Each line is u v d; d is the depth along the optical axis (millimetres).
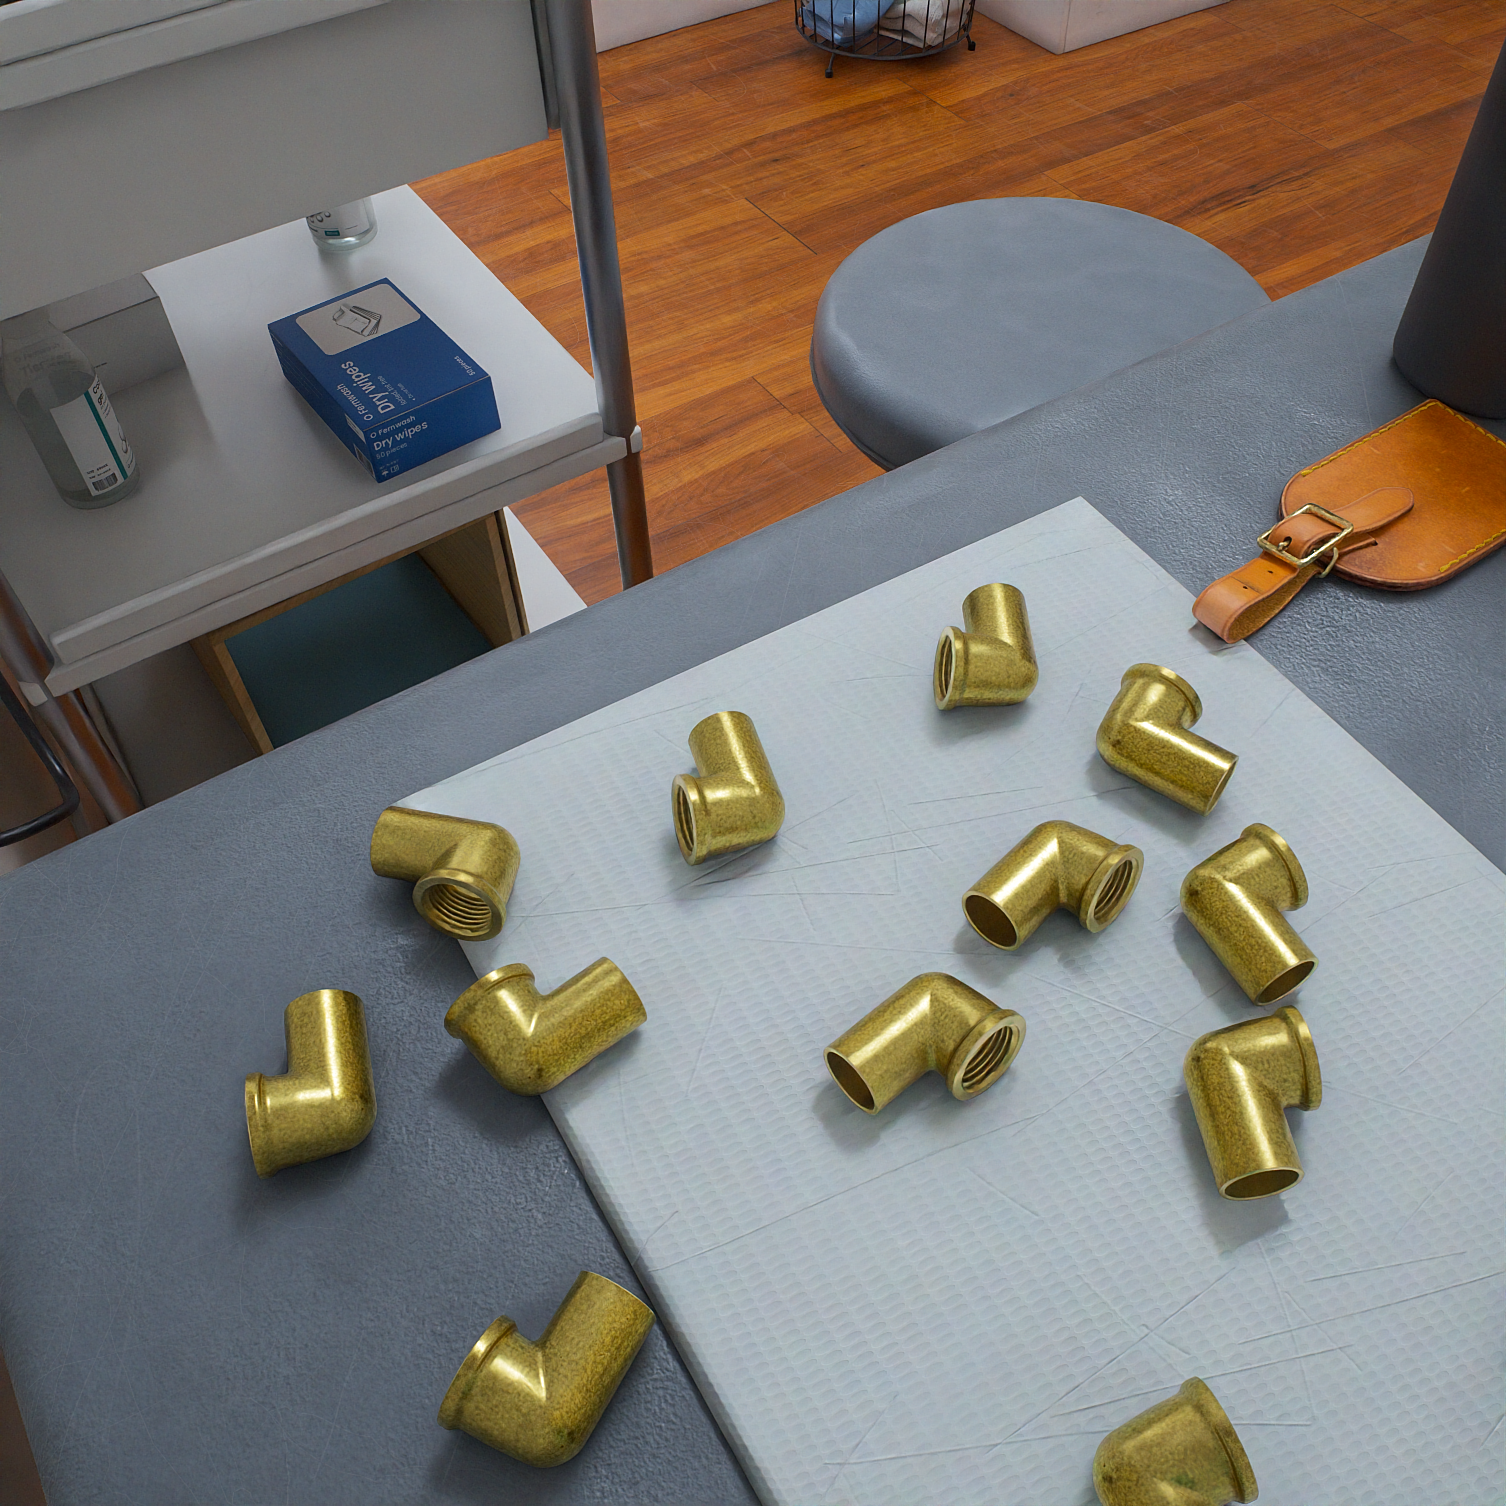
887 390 955
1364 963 379
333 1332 325
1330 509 494
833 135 2146
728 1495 300
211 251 1092
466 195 2051
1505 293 493
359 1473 305
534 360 985
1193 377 562
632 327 1819
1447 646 459
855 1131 351
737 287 1875
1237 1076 336
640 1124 354
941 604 471
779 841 409
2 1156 357
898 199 2017
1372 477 505
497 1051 347
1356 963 379
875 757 429
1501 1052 361
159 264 701
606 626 477
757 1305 324
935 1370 314
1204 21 2403
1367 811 412
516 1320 325
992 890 373
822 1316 322
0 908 407
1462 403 530
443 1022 376
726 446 1656
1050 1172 343
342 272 1067
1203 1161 344
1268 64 2292
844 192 2033
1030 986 377
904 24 2233
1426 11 2432
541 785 424
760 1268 330
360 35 681
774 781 403
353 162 723
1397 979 375
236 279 1065
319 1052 349
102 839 424
